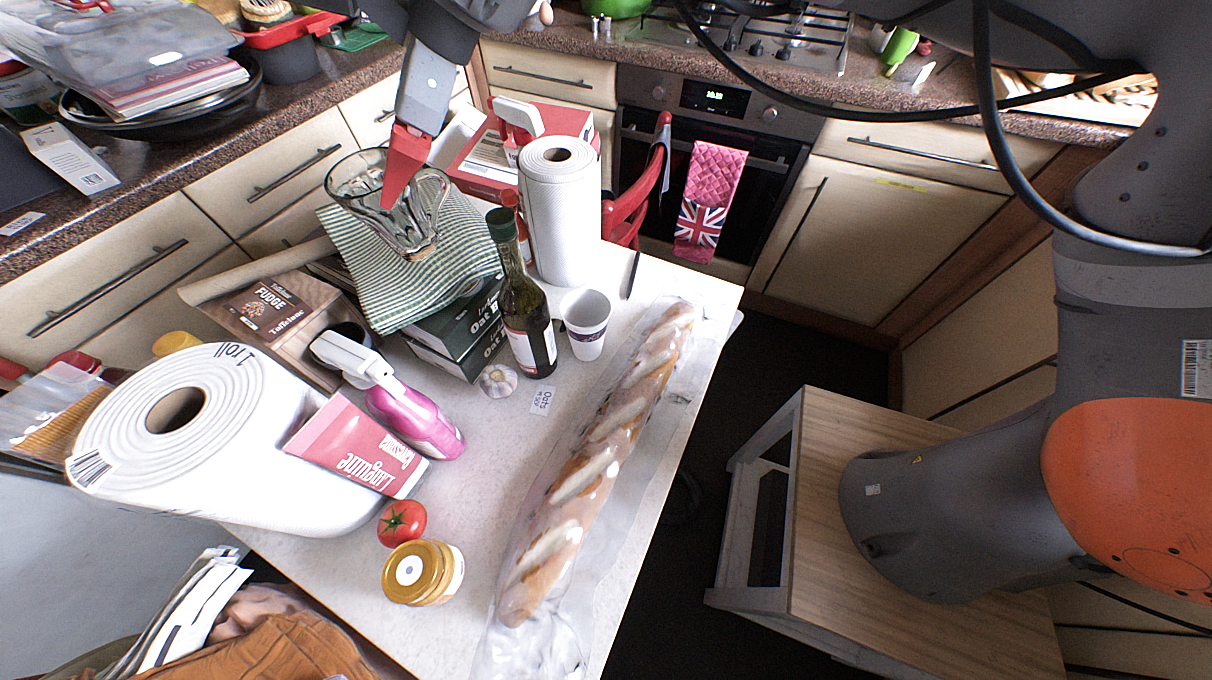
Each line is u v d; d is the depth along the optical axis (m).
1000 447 0.466
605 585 0.458
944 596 0.552
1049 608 0.623
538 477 0.532
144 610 0.885
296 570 0.467
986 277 1.055
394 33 0.275
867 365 1.494
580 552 0.479
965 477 0.481
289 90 0.861
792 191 1.149
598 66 1.106
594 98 1.182
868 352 1.529
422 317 0.520
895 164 0.982
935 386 1.094
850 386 1.440
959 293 1.143
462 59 0.292
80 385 0.694
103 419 0.309
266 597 0.449
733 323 1.614
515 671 0.413
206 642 0.404
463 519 0.501
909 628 0.555
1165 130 0.222
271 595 0.452
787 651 0.991
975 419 0.911
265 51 0.810
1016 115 0.801
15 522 0.649
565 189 0.560
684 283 0.746
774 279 1.419
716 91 1.023
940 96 0.844
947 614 0.564
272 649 0.389
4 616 0.676
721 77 0.972
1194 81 0.203
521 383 0.618
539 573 0.426
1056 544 0.431
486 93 1.331
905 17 0.249
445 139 1.107
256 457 0.319
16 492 0.638
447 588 0.417
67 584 0.741
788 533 0.655
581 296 0.591
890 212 1.074
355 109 0.973
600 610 0.444
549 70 1.175
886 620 0.560
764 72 0.928
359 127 0.999
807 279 1.358
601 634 0.431
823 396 0.771
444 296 0.531
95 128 0.627
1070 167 0.847
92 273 0.660
